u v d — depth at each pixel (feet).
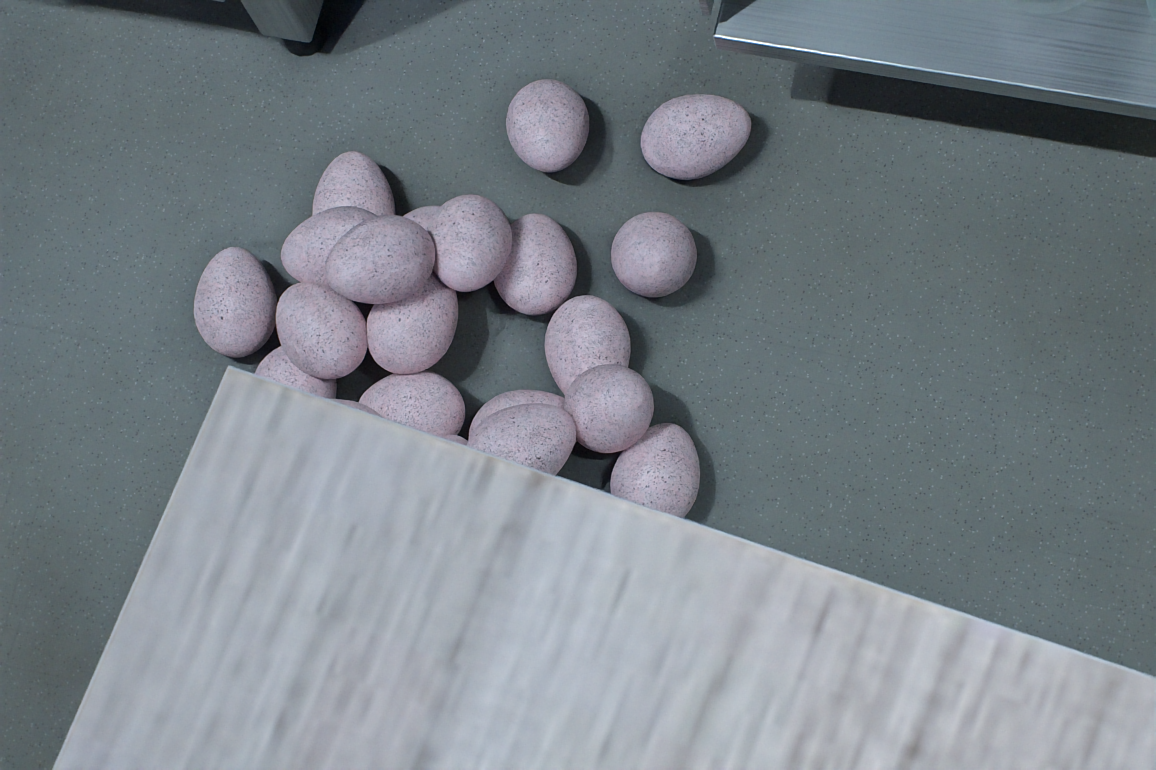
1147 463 5.735
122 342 6.228
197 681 3.212
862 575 5.761
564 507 3.205
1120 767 2.999
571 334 5.847
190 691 3.209
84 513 6.107
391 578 3.213
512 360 6.053
